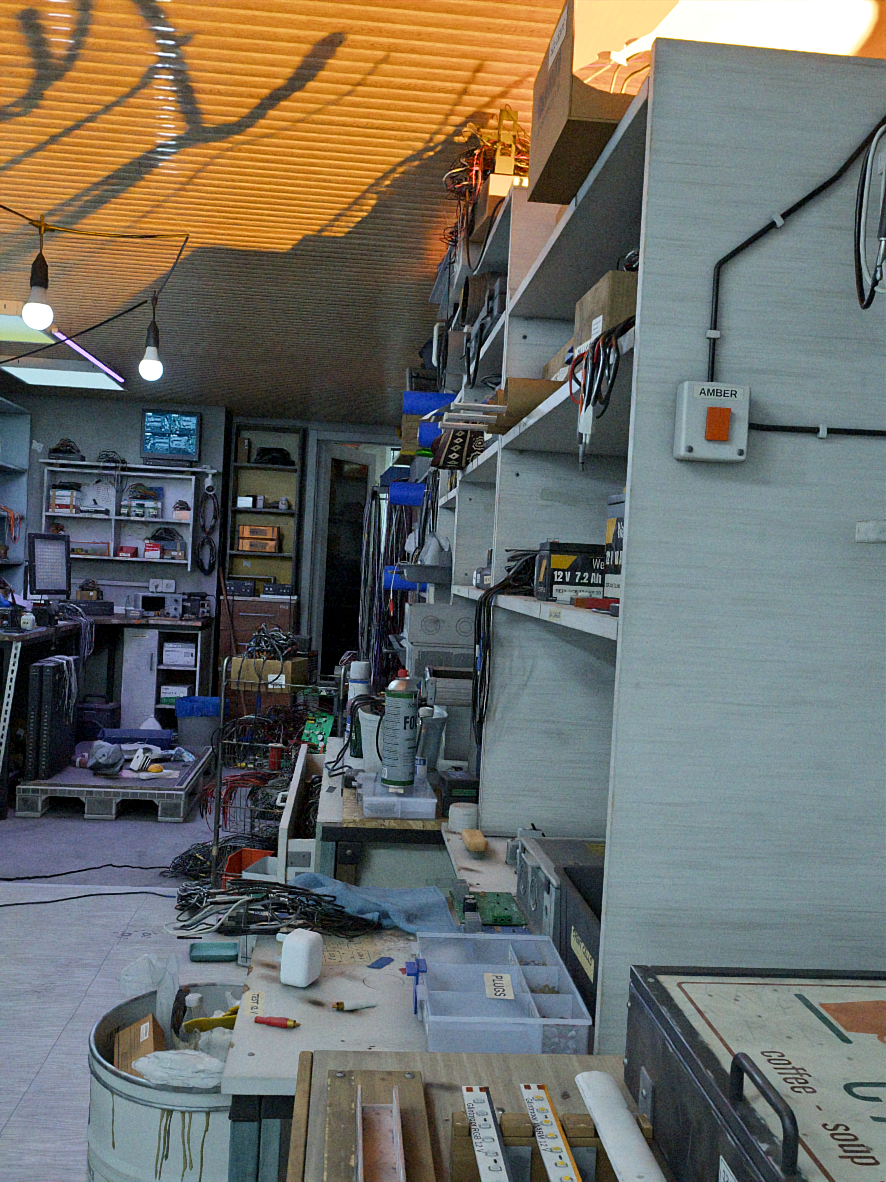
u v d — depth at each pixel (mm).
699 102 1063
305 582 7748
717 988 838
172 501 7219
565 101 1210
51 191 3049
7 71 2291
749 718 1083
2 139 2681
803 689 1086
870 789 1094
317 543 7879
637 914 1078
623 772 1074
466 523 2845
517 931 1496
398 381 5889
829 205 1076
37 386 6798
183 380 6250
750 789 1084
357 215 3118
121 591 7213
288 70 2218
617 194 1360
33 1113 2410
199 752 6054
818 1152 601
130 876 4226
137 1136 1651
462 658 2536
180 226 3312
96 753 5265
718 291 1064
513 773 2060
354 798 2333
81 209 3199
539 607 1536
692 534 1073
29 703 5073
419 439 3739
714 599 1077
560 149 1281
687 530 1073
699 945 1084
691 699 1077
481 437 2617
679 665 1076
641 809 1076
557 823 2070
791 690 1085
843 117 1075
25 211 3244
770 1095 597
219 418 7235
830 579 1086
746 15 1256
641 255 1071
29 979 3157
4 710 4944
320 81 2258
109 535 7192
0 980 3138
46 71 2285
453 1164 715
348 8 1959
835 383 1081
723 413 1034
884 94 1078
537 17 1952
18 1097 2476
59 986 3119
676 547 1072
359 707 2555
